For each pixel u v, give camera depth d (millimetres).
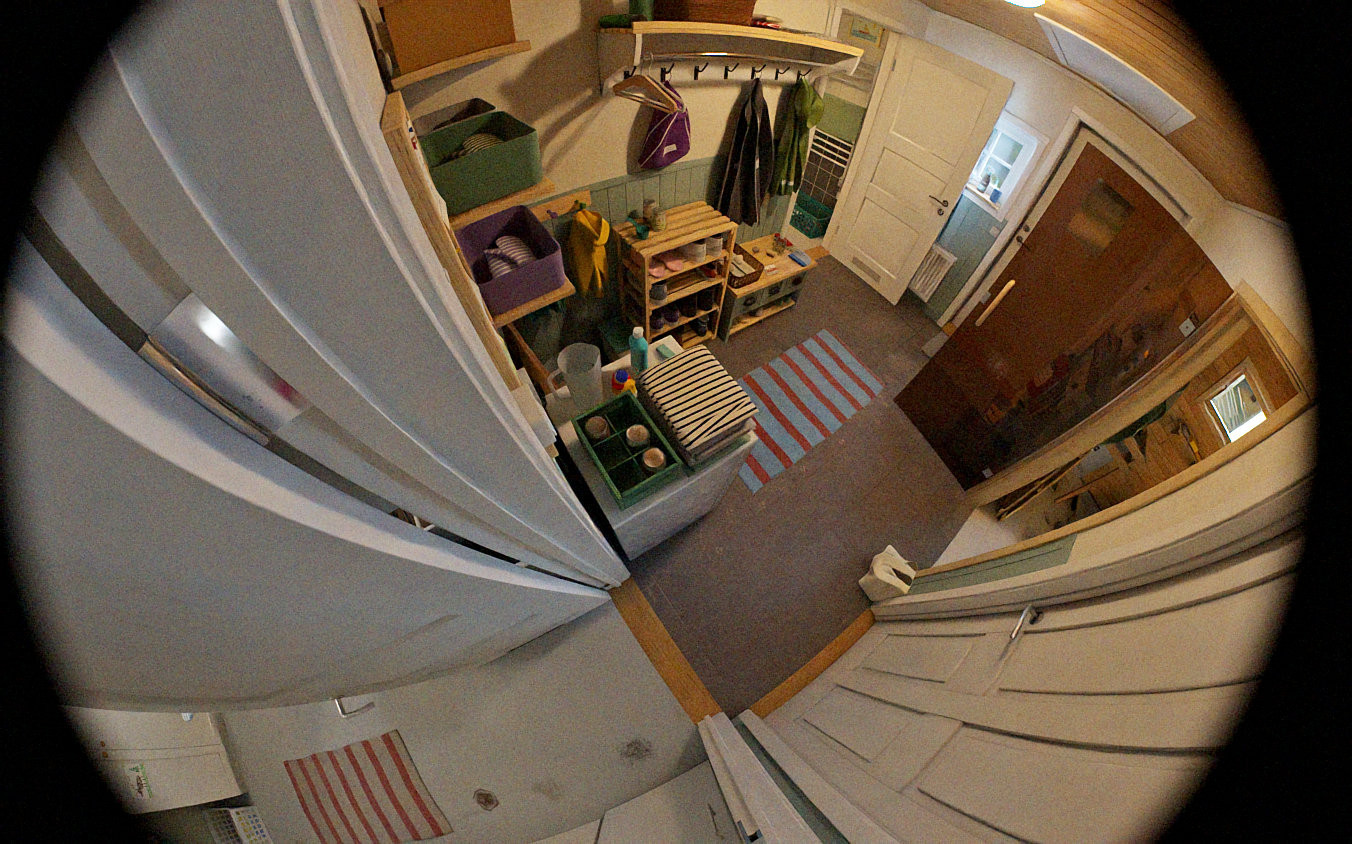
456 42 344
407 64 330
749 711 1298
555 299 905
